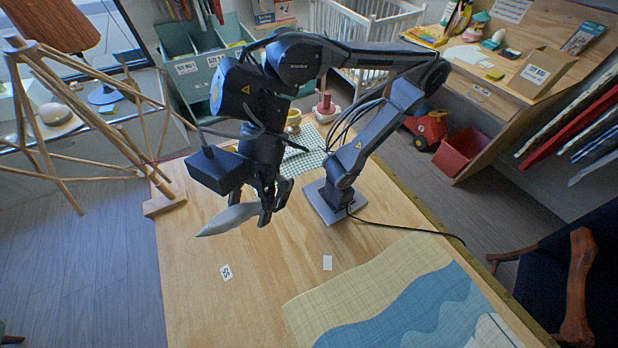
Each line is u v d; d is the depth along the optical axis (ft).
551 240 3.282
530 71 3.602
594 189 4.536
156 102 1.459
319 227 2.030
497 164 6.025
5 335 3.644
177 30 6.278
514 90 3.887
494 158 5.852
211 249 1.914
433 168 6.141
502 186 5.764
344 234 1.988
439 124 6.110
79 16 4.590
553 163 4.973
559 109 4.553
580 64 4.005
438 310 1.628
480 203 5.464
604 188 4.402
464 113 6.341
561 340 2.504
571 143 3.553
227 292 1.712
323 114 2.848
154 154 6.356
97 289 4.355
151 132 5.835
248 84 0.895
